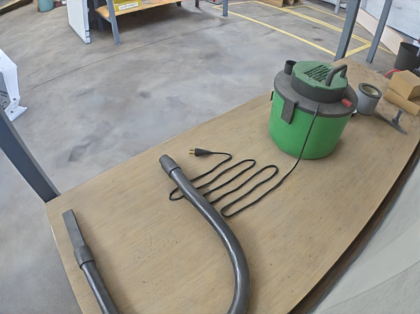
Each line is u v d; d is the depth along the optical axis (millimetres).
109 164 909
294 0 2798
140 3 1776
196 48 1645
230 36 1816
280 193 610
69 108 1172
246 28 1964
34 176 521
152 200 595
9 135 427
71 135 1025
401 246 268
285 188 620
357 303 249
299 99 585
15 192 798
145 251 502
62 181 846
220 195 607
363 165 671
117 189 615
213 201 589
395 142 742
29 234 684
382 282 231
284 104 596
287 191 613
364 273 339
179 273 471
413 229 271
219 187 621
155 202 591
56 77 1425
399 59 1498
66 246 497
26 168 495
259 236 529
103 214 562
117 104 1183
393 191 754
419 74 1007
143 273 467
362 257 465
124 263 480
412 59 1382
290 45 1724
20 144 458
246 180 633
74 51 1717
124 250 501
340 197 596
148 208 579
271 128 722
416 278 158
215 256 498
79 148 968
